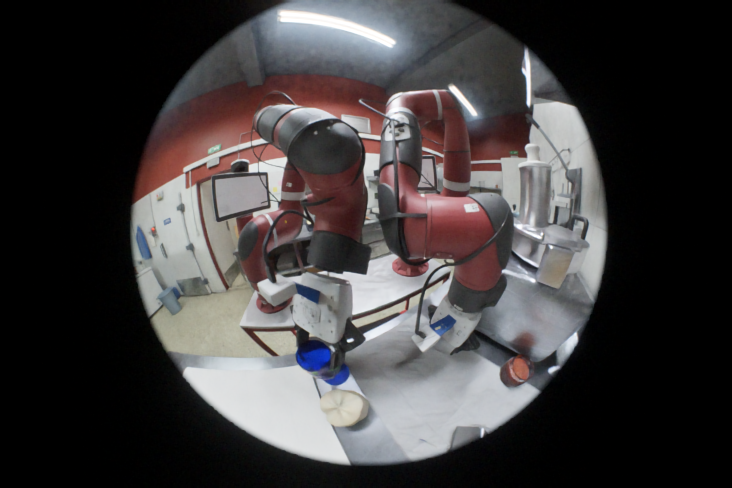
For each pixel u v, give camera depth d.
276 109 0.122
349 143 0.110
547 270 0.066
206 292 0.869
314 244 0.184
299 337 0.155
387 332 0.300
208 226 1.049
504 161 1.339
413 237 0.143
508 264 0.168
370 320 1.157
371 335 0.296
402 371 0.168
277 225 0.375
